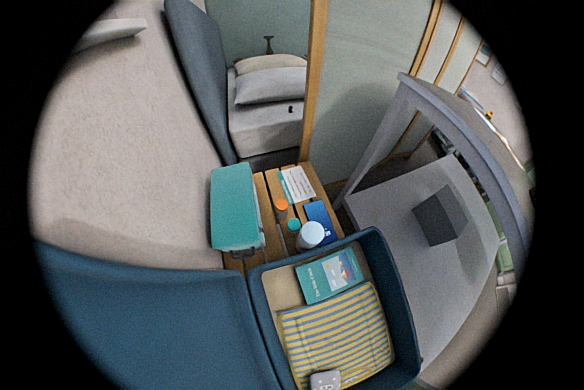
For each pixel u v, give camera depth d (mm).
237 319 223
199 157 434
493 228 519
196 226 316
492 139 133
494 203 100
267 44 1099
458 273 454
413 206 707
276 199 507
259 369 169
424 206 597
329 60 274
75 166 55
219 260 386
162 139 233
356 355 230
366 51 250
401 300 235
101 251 74
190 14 181
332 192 1030
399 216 682
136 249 126
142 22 73
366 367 201
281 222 466
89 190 72
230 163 715
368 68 298
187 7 152
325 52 253
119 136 119
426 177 815
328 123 471
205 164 481
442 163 898
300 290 354
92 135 74
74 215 51
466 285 395
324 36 211
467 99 787
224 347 147
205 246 331
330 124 477
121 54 82
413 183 789
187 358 84
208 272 172
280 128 634
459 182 793
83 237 57
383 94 387
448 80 387
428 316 386
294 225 376
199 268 267
